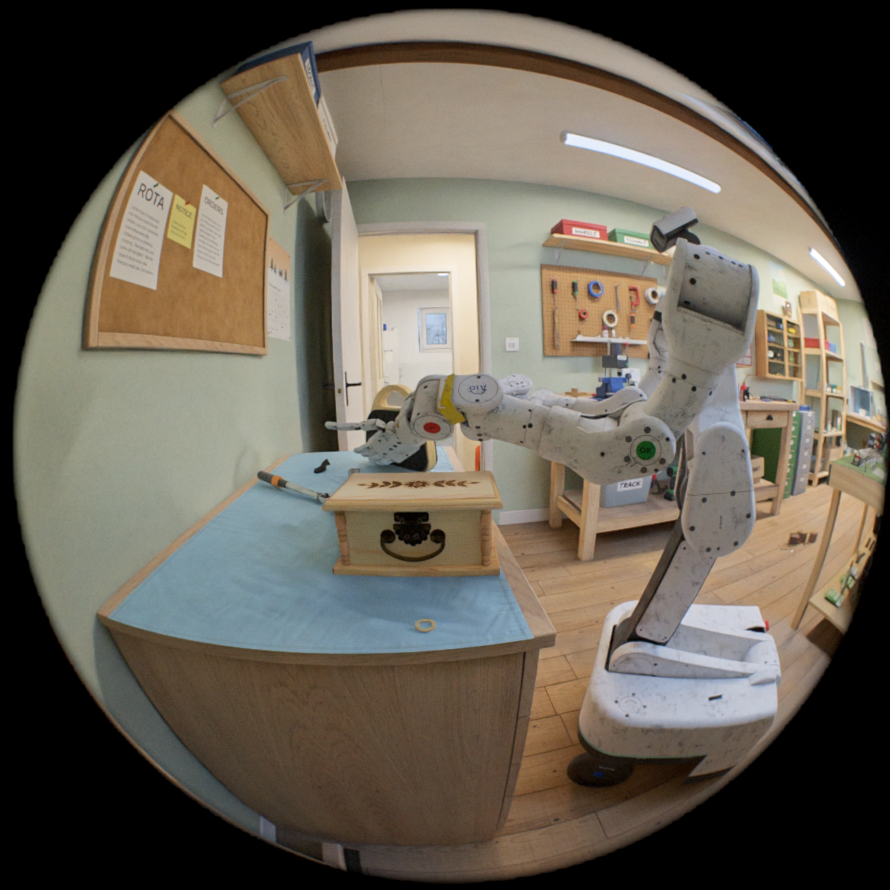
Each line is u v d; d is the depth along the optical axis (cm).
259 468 106.1
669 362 48.3
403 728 38.1
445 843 50.7
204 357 72.9
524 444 61.6
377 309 367.7
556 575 189.1
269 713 36.0
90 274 30.2
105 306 35.6
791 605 117.0
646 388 85.9
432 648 34.2
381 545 47.6
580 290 232.6
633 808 52.6
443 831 47.9
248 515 69.6
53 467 26.6
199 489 69.8
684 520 61.8
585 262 231.0
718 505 57.8
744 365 244.3
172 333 57.1
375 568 48.4
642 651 70.5
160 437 56.0
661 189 192.9
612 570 187.7
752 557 171.9
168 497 57.4
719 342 40.9
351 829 45.9
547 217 222.2
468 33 57.7
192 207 54.9
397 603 42.2
